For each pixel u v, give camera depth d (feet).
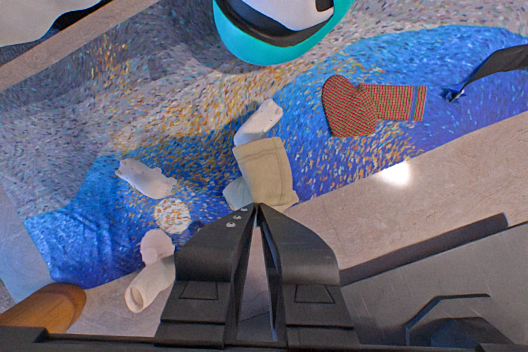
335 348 0.172
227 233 0.278
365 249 1.361
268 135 1.311
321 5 0.796
